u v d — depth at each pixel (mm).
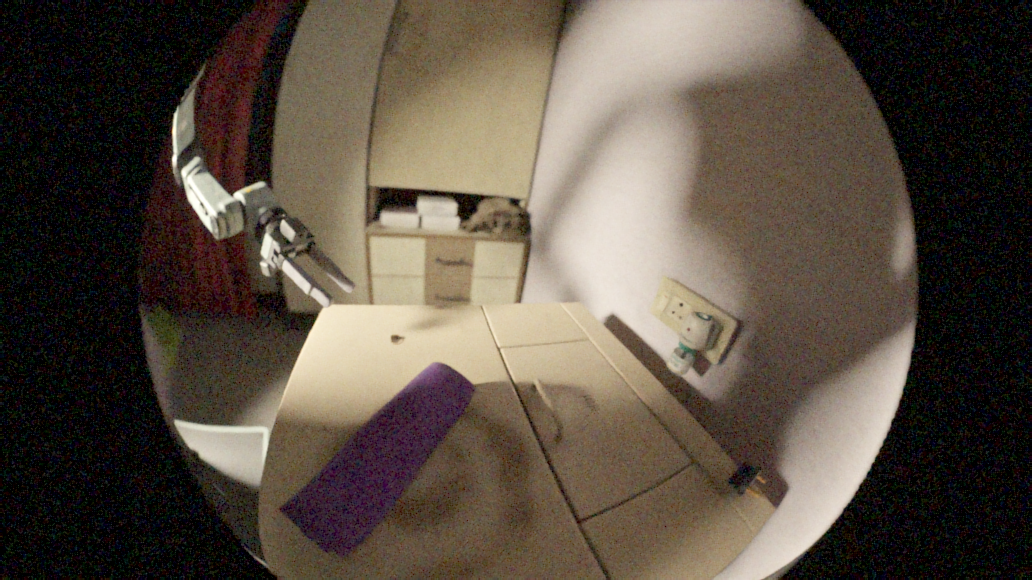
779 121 268
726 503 187
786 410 265
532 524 179
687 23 373
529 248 1221
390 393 285
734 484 191
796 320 274
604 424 300
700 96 403
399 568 116
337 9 549
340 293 1073
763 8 187
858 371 161
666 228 521
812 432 211
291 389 239
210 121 498
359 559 110
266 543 65
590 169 775
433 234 1004
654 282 553
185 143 163
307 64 625
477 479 213
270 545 67
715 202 409
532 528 175
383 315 424
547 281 1045
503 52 881
